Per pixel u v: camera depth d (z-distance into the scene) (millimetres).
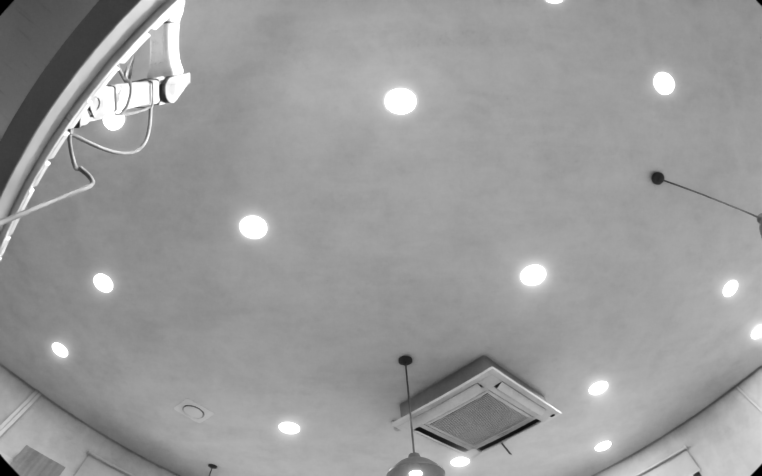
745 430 3010
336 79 2272
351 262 2747
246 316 2913
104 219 2587
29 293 2844
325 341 3008
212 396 3263
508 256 2748
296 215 2609
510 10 2095
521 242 2708
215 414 3365
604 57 2201
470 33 2163
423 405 3075
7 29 334
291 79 2264
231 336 2987
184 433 3513
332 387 3202
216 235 2654
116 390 3285
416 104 2336
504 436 3187
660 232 2696
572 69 2243
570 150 2457
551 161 2487
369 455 3606
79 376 3234
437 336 3003
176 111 2312
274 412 3334
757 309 3060
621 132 2403
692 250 2764
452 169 2505
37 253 2687
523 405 2997
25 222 2575
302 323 2940
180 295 2839
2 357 3196
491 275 2804
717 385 3480
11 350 3143
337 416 3352
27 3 323
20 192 422
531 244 2716
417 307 2897
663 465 3425
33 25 336
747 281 2913
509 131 2410
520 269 2790
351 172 2503
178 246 2681
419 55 2220
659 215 2642
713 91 2251
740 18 2005
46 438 3029
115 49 353
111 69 370
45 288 2821
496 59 2229
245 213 2596
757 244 2761
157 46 708
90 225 2603
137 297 2847
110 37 324
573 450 3727
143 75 2200
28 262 2719
